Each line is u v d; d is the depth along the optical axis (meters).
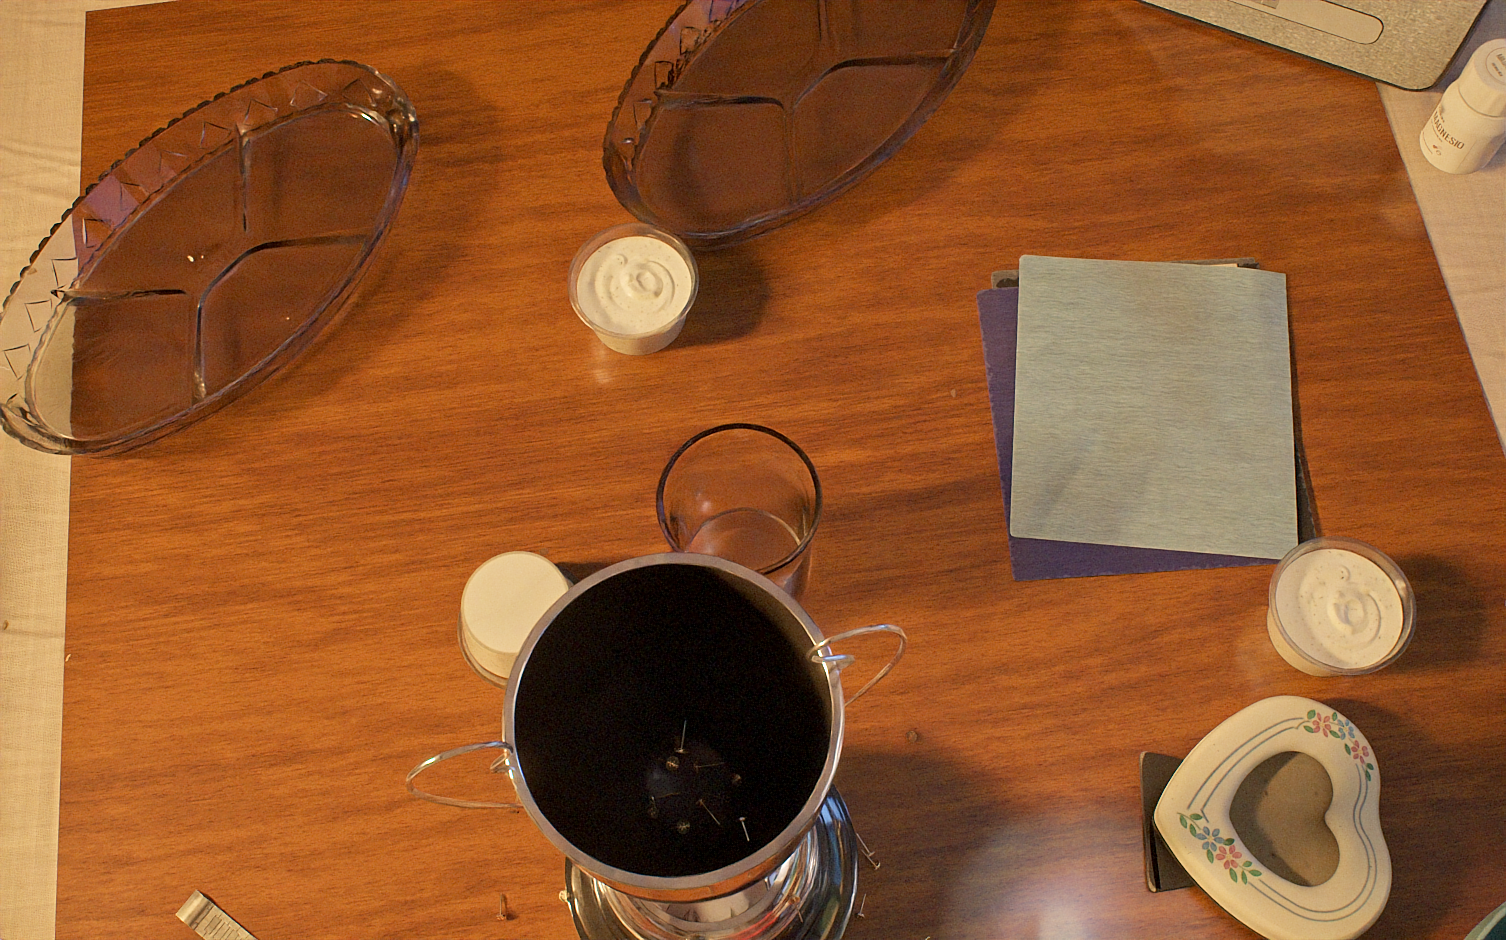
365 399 0.927
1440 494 0.893
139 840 0.830
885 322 0.940
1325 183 0.972
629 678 0.628
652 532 0.892
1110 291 0.941
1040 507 0.889
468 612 0.834
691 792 0.644
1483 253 0.953
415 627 0.873
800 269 0.955
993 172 0.979
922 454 0.907
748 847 0.618
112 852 0.828
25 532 0.899
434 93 1.009
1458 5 0.918
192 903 0.815
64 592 0.885
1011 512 0.889
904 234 0.963
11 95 1.014
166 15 1.036
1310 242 0.956
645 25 1.026
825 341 0.936
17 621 0.879
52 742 0.852
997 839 0.823
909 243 0.961
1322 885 0.789
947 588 0.876
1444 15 0.928
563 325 0.943
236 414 0.924
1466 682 0.851
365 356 0.938
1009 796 0.832
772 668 0.614
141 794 0.840
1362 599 0.837
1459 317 0.937
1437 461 0.900
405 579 0.884
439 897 0.817
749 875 0.522
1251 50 1.011
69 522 0.900
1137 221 0.964
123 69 1.020
